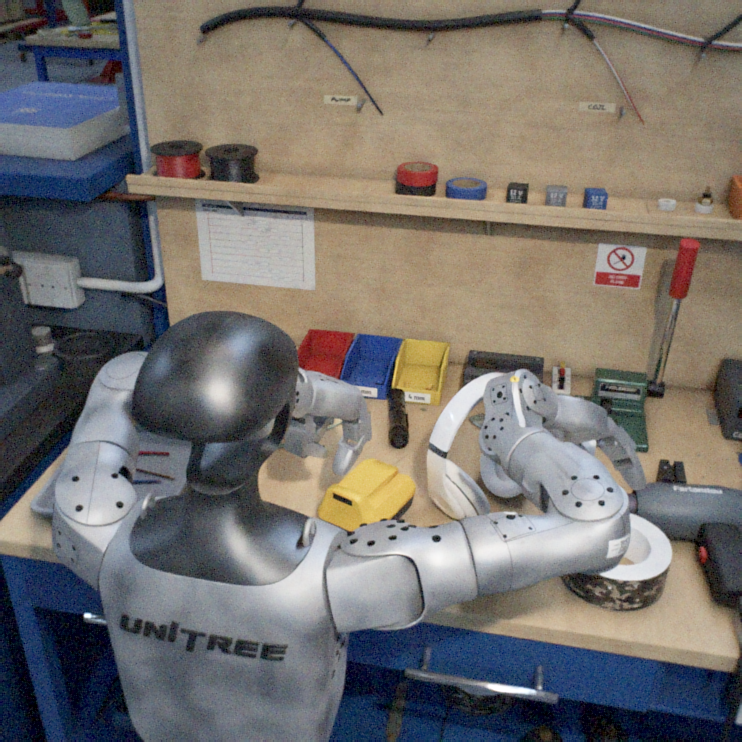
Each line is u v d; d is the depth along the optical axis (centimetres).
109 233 155.0
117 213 152.7
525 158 128.4
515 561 71.7
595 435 93.9
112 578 73.0
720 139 121.5
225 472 71.8
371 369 144.1
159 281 158.2
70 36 438.6
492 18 118.7
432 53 124.1
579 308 137.9
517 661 99.4
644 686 97.1
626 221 118.7
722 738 94.4
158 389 62.5
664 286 133.3
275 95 131.7
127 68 142.9
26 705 147.8
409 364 145.7
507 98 124.9
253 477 71.3
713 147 122.2
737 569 96.8
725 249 128.7
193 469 71.7
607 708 133.7
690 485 106.8
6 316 136.2
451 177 132.1
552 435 84.7
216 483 70.3
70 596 110.1
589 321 138.5
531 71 122.5
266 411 64.6
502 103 125.4
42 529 108.8
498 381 89.5
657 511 104.6
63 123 145.4
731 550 99.4
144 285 156.5
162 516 74.3
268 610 69.6
